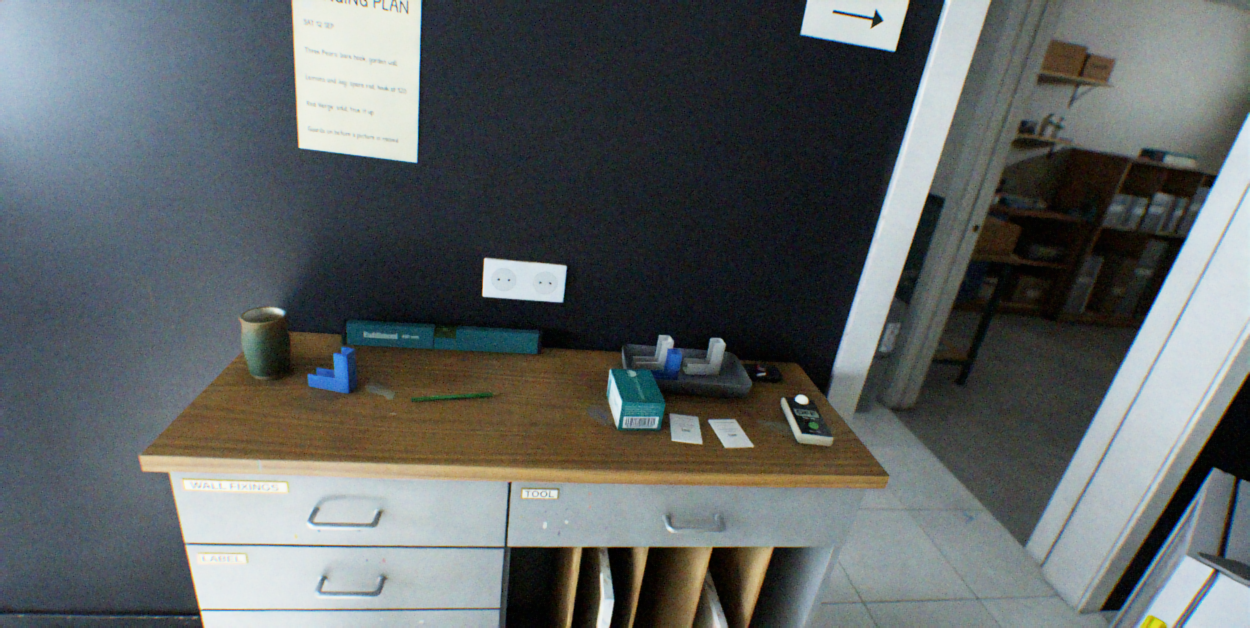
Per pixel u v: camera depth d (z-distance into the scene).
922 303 2.928
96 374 1.191
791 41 1.106
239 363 1.061
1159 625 1.041
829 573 1.158
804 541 1.084
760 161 1.193
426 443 0.927
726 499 1.015
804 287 1.325
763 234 1.259
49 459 1.254
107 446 1.259
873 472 1.020
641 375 1.104
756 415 1.145
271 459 0.843
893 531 2.243
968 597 1.978
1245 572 0.951
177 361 1.203
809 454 1.045
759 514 1.040
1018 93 2.529
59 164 1.025
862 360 1.407
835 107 1.168
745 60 1.109
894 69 1.152
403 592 1.006
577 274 1.241
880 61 1.142
